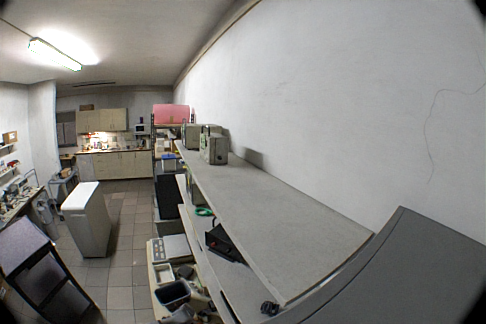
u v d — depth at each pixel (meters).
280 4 0.478
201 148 0.770
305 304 0.086
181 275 0.963
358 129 0.321
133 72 2.598
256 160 0.720
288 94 0.521
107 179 3.801
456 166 0.124
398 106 0.229
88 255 1.431
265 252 0.249
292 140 0.523
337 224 0.320
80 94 3.248
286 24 0.476
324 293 0.093
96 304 0.844
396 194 0.240
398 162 0.239
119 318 0.851
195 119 1.750
